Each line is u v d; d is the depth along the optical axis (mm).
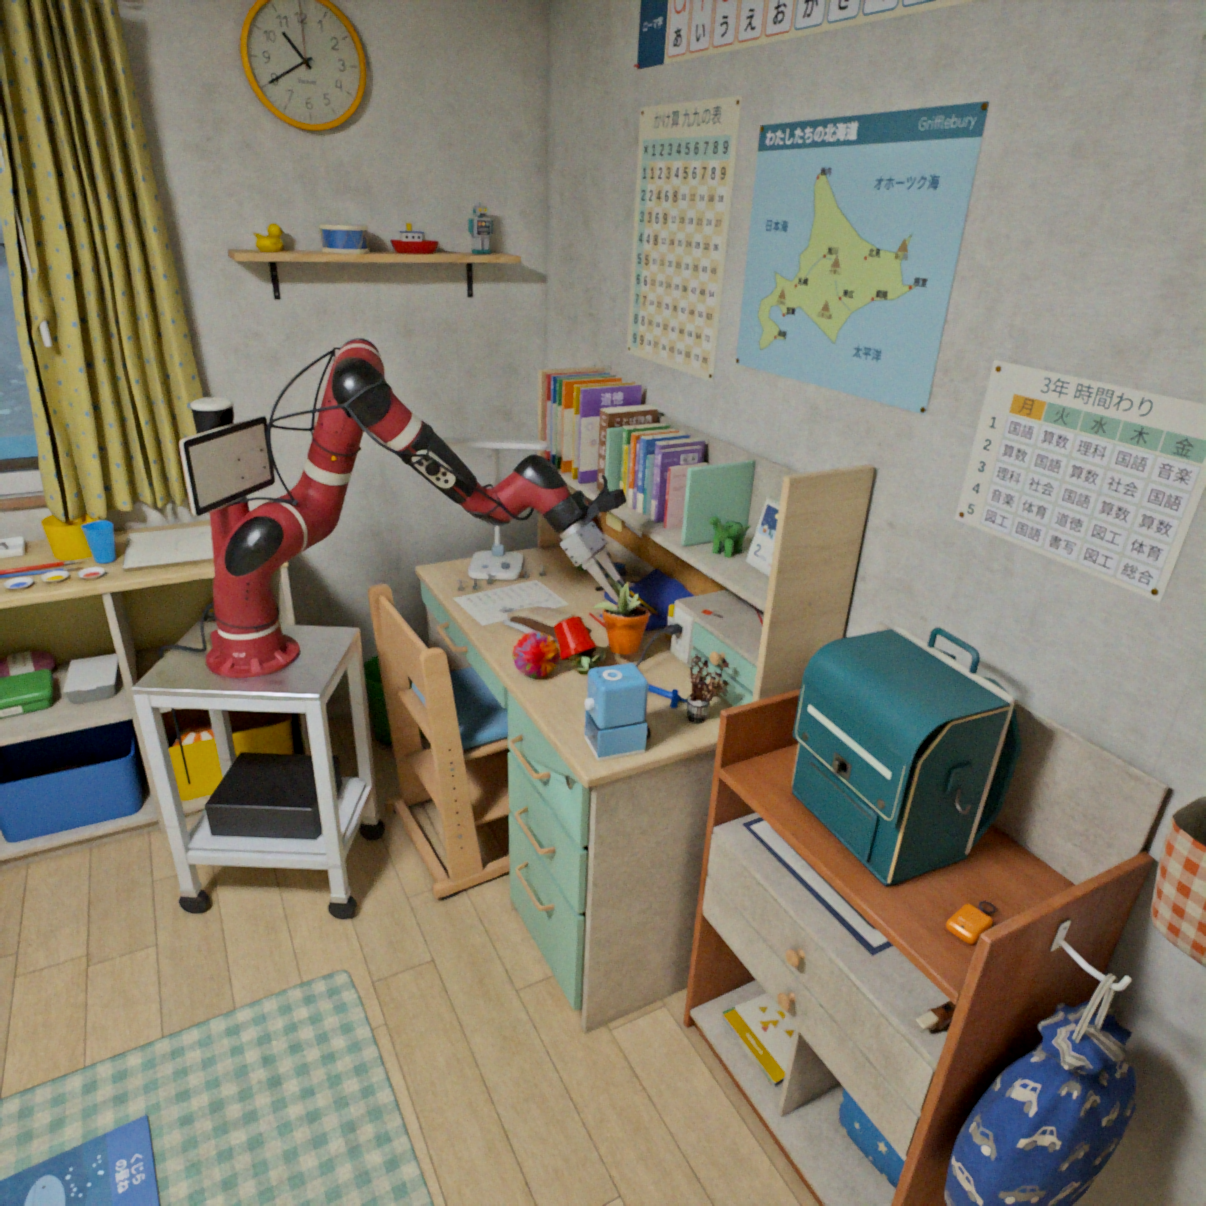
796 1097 1656
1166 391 1108
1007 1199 1153
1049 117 1181
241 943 2072
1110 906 1217
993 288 1304
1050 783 1344
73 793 2274
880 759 1250
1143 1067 1311
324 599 2779
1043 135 1193
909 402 1485
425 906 2203
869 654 1352
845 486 1554
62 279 1995
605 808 1611
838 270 1579
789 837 1416
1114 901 1217
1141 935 1275
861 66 1452
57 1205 1514
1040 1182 1143
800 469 1774
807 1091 1669
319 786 1955
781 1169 1632
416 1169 1603
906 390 1487
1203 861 1032
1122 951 1308
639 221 2150
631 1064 1819
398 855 2370
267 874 2285
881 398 1541
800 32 1560
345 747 2823
